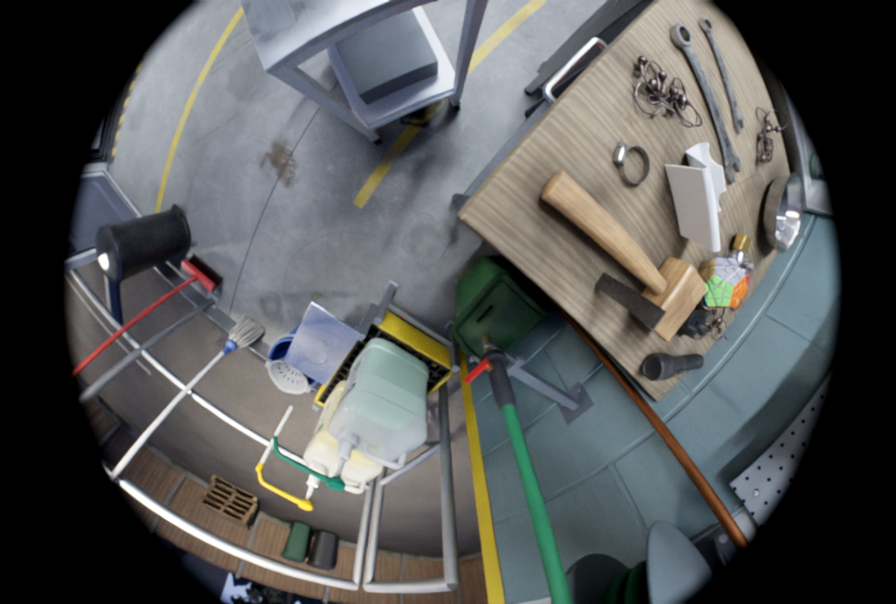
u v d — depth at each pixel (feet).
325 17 0.665
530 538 1.332
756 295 0.980
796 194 0.624
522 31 2.363
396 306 3.353
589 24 1.216
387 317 3.169
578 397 1.893
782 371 0.662
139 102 1.860
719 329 0.973
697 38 0.447
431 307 4.040
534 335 2.926
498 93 2.778
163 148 2.411
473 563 18.656
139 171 2.440
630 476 1.143
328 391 3.422
